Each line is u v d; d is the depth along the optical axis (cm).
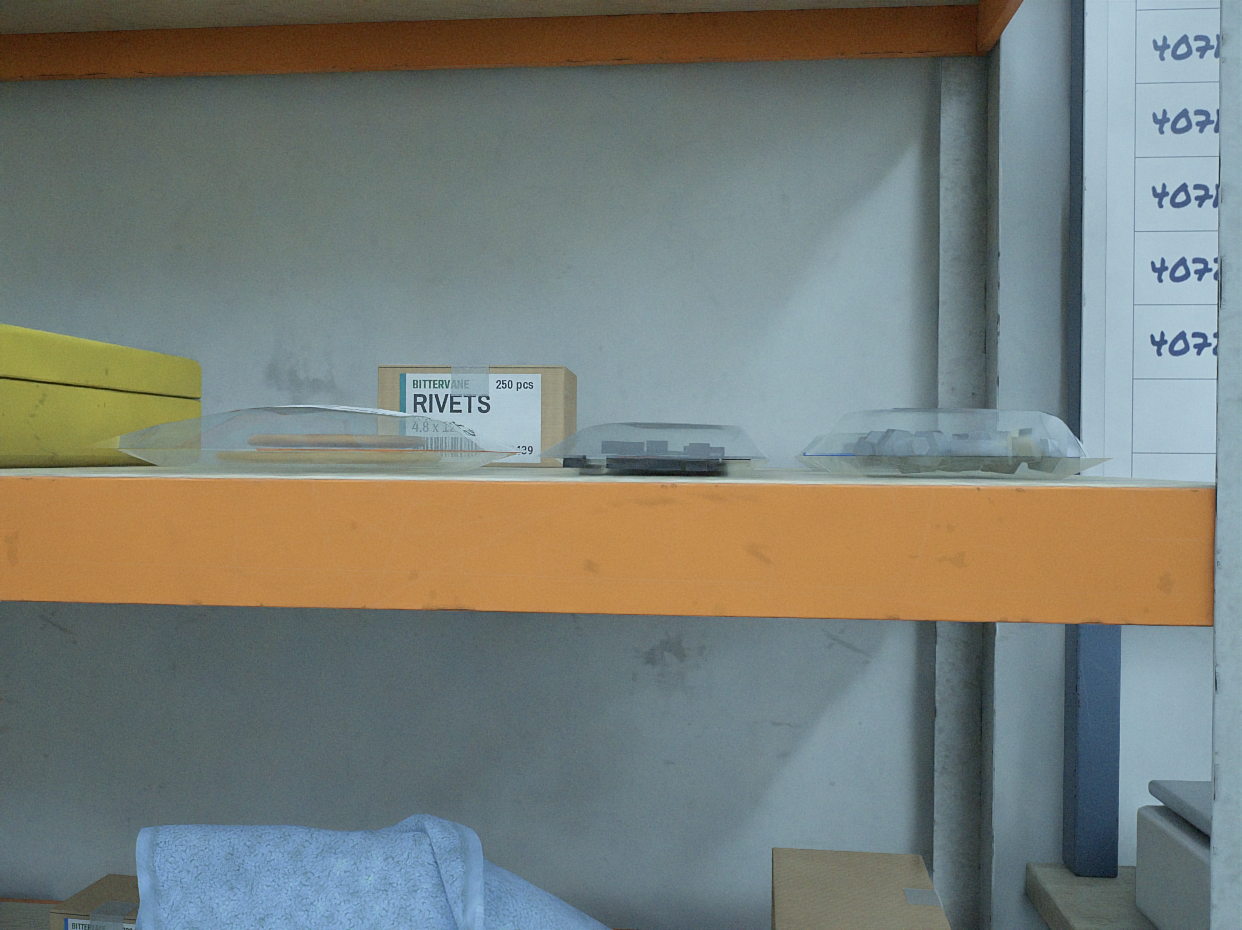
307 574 37.6
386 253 85.2
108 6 79.1
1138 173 74.6
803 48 78.9
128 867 87.5
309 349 85.8
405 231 85.0
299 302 85.9
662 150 83.1
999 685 81.1
